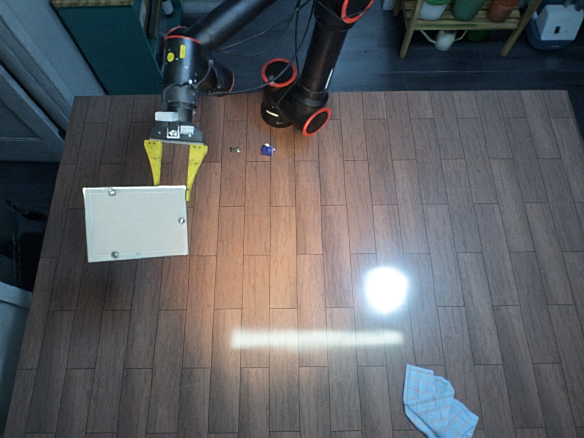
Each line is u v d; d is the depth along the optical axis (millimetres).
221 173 1470
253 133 1529
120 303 1307
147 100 1586
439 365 1233
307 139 1518
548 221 1395
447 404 1166
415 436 1165
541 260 1346
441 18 2522
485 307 1293
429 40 2694
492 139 1512
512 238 1374
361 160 1485
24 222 2315
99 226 870
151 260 1357
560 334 1261
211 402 1201
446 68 2680
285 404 1198
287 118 1502
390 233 1384
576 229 1384
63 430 1177
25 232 2293
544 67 2679
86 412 1193
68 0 1835
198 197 1437
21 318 1636
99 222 870
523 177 1456
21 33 1633
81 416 1190
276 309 1296
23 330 1647
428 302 1300
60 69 1950
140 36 2030
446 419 1140
